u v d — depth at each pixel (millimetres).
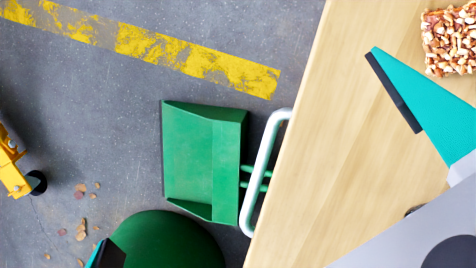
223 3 1213
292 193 348
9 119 1480
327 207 347
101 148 1449
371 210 341
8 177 1437
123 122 1400
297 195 348
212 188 1332
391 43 295
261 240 368
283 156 339
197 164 1396
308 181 342
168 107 1348
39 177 1523
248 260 378
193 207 1423
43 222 1611
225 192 1328
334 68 308
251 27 1223
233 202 1335
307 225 355
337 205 344
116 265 155
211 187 1415
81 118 1424
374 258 53
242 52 1252
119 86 1359
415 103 97
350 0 290
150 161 1430
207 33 1251
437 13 276
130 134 1410
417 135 313
